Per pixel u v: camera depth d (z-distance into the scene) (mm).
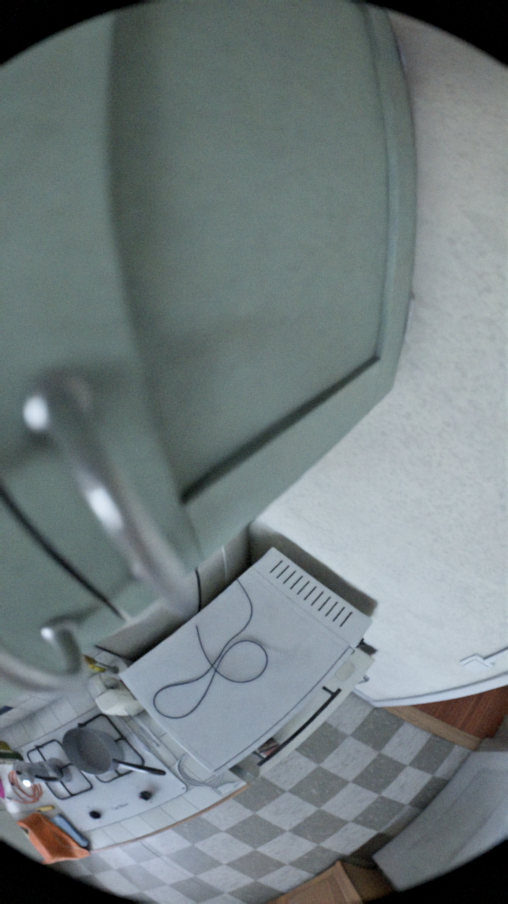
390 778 702
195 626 600
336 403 219
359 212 141
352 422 265
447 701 1013
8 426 64
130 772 403
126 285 80
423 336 283
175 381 115
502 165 84
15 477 71
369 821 456
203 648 560
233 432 157
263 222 102
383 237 176
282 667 523
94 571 114
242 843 418
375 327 232
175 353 108
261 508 206
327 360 196
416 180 170
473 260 187
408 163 135
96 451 62
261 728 415
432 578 452
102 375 82
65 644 96
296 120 72
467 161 111
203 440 143
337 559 659
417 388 325
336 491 542
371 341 238
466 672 474
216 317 114
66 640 99
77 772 349
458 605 424
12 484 71
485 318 214
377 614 654
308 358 177
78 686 73
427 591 477
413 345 299
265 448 173
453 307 237
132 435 102
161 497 127
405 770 718
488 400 256
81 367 76
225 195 83
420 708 1038
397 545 487
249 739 395
